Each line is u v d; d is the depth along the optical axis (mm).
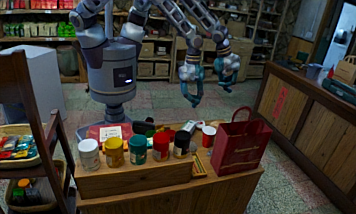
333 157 1703
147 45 3266
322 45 4554
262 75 4404
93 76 1322
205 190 950
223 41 1032
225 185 987
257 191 1764
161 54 3591
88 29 1145
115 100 1404
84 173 709
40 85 1830
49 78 1934
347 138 1579
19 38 2582
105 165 760
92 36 1156
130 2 3159
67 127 2180
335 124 1685
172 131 1110
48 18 2854
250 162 997
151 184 834
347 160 1573
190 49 1038
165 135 813
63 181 897
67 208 797
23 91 518
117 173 742
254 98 3547
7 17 2613
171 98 3132
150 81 3605
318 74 2081
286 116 2245
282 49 4650
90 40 1159
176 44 3279
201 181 926
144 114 2634
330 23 4290
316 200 1720
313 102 1897
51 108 2037
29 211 772
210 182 929
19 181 850
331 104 1699
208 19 986
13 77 498
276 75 2340
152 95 3137
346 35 5994
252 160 995
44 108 1934
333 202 1698
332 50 5988
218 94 3496
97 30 1186
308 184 1892
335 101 1644
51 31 2772
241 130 1010
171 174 844
